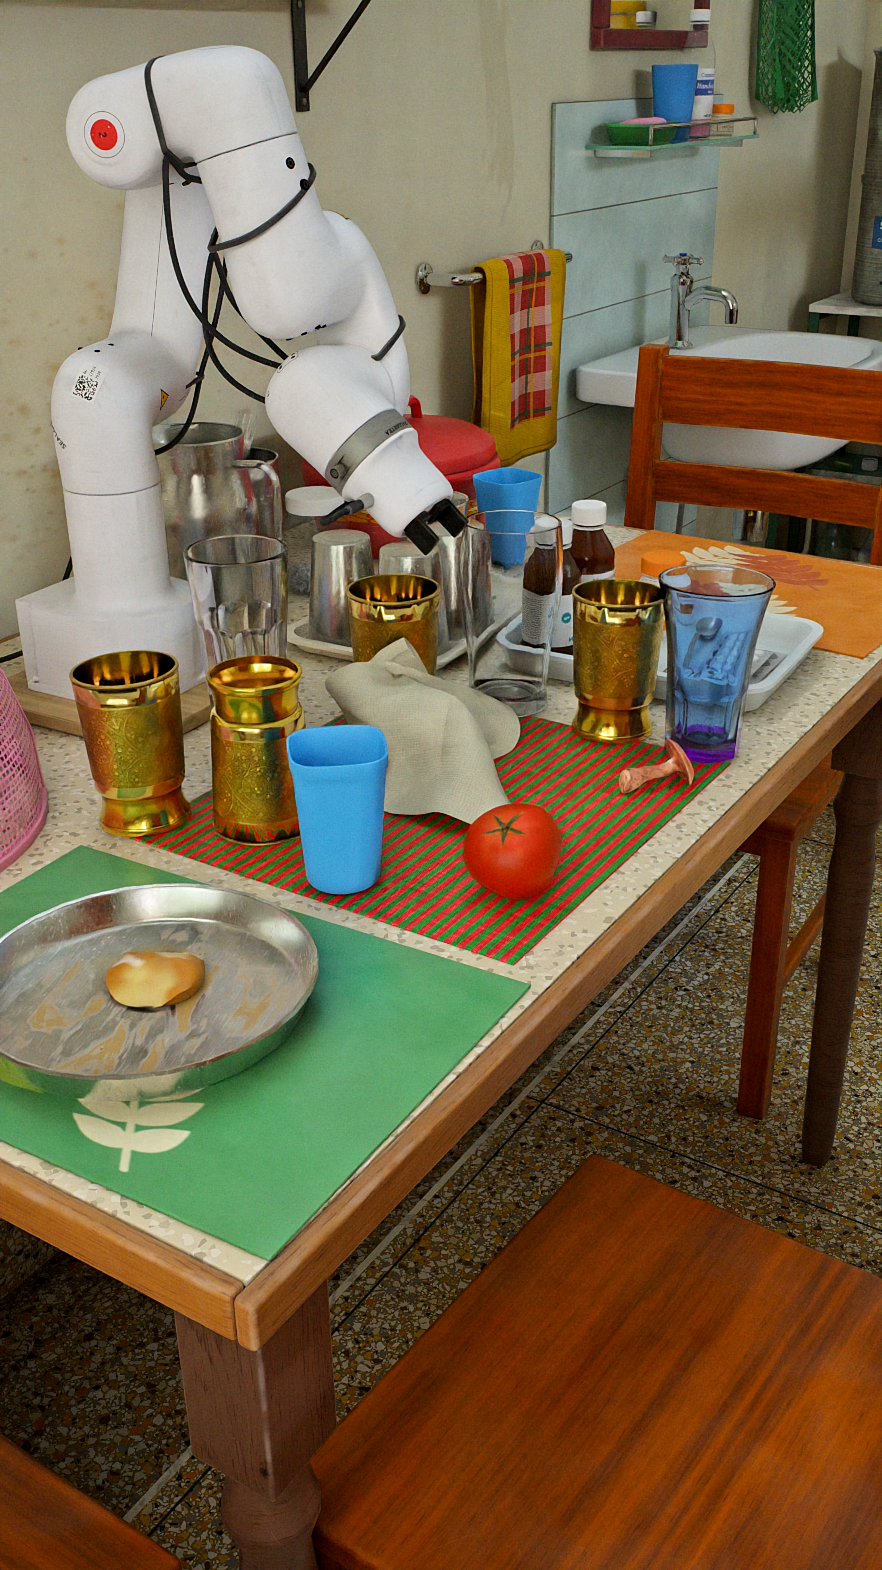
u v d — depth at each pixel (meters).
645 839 1.040
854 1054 2.060
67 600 1.255
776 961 1.823
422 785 1.085
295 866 1.011
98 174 1.079
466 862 0.959
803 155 2.926
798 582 1.545
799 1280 1.082
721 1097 1.978
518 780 1.128
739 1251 1.109
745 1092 1.926
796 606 1.477
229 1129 0.759
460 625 1.391
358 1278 1.691
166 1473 1.459
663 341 2.497
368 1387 1.551
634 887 0.982
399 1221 1.773
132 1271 0.696
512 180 2.050
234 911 0.933
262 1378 0.756
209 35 1.507
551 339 2.084
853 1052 2.064
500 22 1.938
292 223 1.072
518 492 1.547
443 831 1.054
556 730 1.212
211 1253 0.683
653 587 1.184
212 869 1.012
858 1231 1.748
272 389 1.135
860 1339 1.031
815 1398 0.986
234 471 1.407
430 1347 1.030
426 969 0.892
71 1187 0.725
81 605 1.236
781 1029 2.115
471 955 0.910
